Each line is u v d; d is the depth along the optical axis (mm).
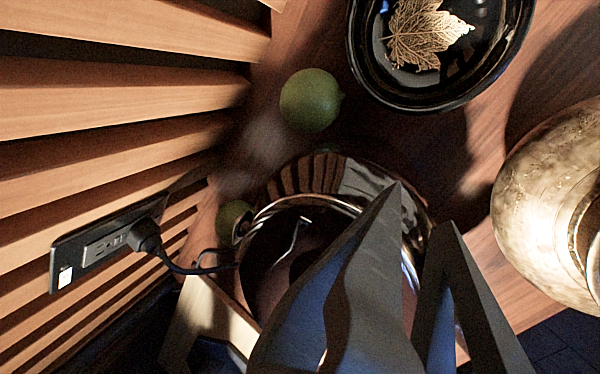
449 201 264
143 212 278
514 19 173
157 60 216
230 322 451
